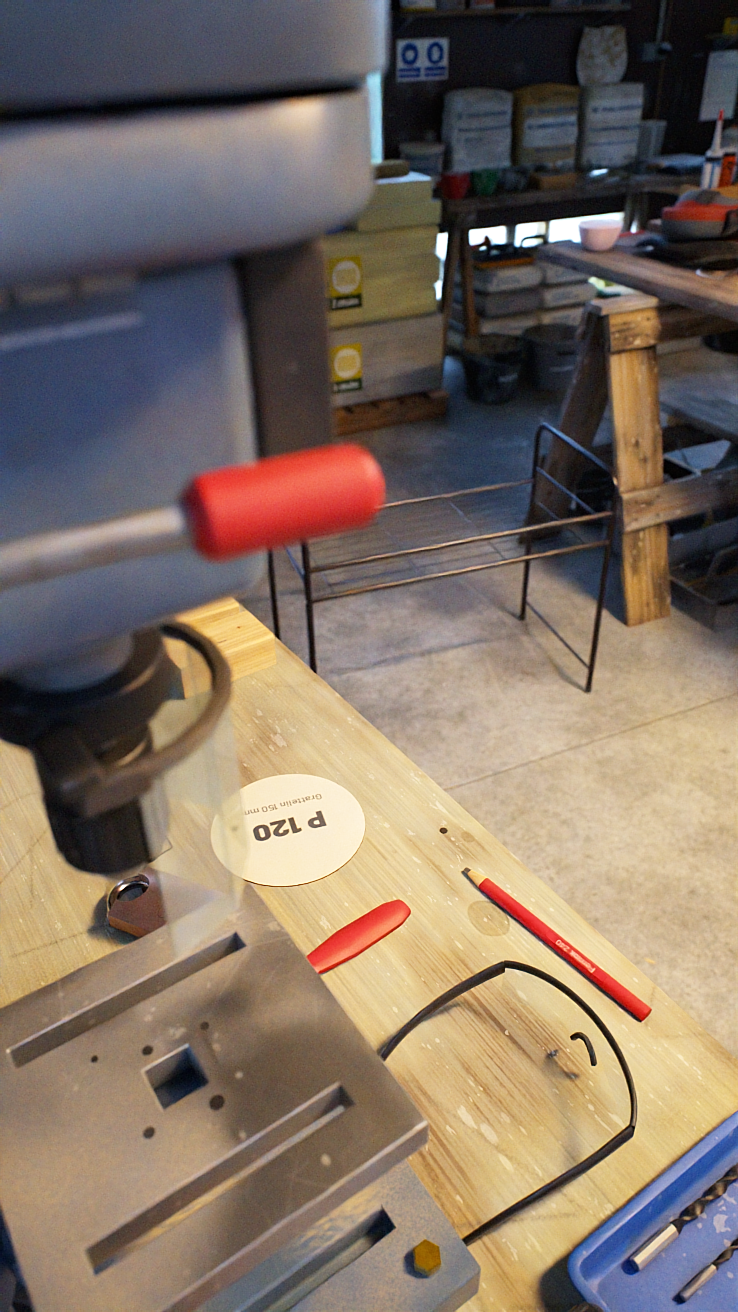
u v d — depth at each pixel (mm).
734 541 2941
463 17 4234
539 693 2458
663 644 2632
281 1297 557
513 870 845
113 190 177
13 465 221
